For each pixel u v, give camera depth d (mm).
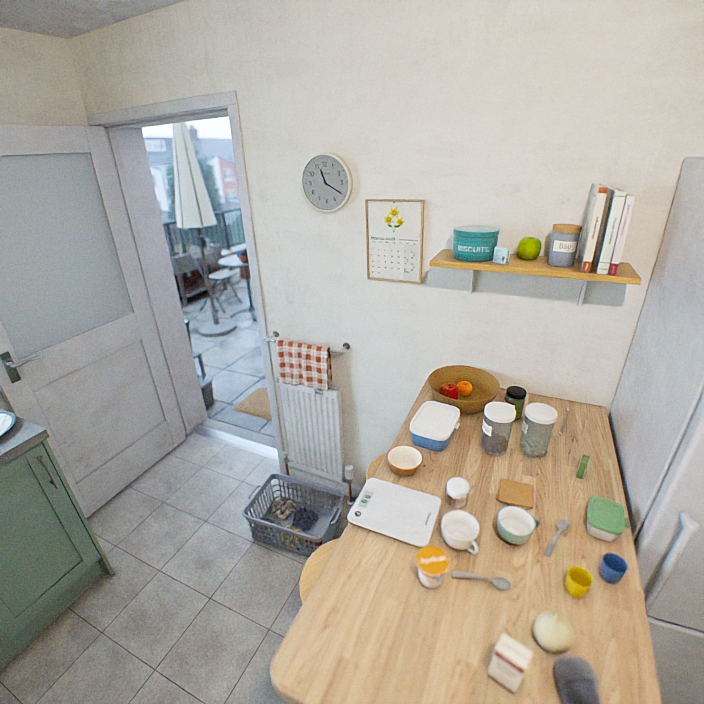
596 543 931
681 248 981
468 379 1591
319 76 1375
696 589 889
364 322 1739
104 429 2182
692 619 929
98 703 1355
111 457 2249
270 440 2745
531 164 1225
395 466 1193
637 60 1008
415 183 1400
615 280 1092
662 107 1028
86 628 1604
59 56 1735
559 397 1511
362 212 1529
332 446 2058
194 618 1650
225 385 3440
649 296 1187
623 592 817
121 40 1639
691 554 858
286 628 1610
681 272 959
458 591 843
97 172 1898
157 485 2374
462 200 1358
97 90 1809
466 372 1592
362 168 1455
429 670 707
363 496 1078
